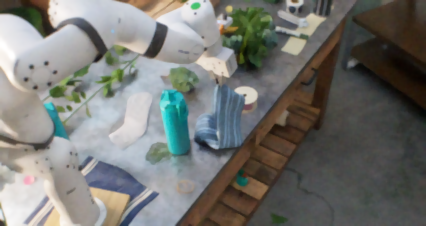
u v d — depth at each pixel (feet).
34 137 2.509
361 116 8.507
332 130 8.241
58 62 2.065
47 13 9.755
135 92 4.771
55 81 2.137
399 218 6.760
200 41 2.843
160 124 4.384
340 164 7.614
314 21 5.780
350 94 9.006
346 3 6.133
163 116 3.705
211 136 4.062
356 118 8.468
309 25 5.708
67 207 3.112
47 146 2.634
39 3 9.667
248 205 6.199
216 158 4.029
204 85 4.830
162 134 4.278
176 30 2.848
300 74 5.056
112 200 3.641
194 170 3.929
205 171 3.917
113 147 4.164
